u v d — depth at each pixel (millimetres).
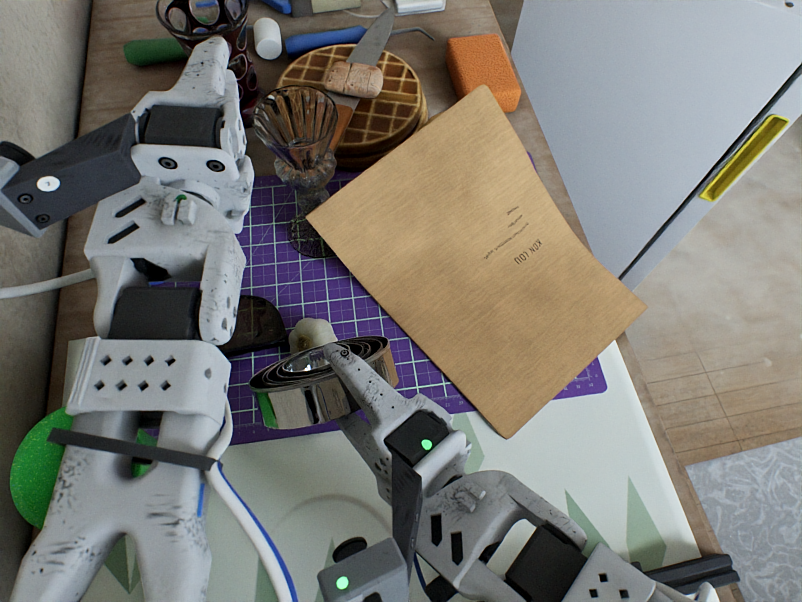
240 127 243
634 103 860
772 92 747
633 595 226
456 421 468
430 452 274
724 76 759
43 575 171
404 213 507
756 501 1205
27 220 215
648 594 225
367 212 501
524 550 249
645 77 815
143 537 177
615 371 494
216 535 421
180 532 179
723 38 718
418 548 258
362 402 294
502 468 451
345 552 230
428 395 475
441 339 496
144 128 230
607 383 489
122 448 182
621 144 938
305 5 698
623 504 441
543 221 532
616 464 456
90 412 196
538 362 488
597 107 898
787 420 1294
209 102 241
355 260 511
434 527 265
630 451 461
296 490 438
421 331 499
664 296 1442
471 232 523
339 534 424
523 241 533
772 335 1399
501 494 266
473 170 487
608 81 849
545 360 489
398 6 708
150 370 195
